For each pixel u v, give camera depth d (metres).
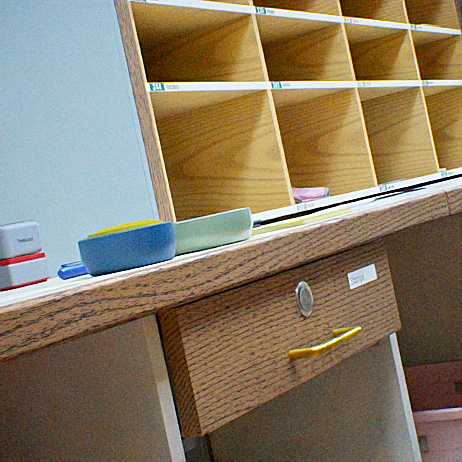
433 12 2.546
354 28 2.060
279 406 1.320
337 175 1.991
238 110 1.700
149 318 0.858
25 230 1.078
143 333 0.851
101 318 0.760
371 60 2.284
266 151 1.684
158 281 0.825
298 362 1.011
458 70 2.532
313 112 2.001
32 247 1.082
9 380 0.927
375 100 2.290
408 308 1.948
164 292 0.829
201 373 0.874
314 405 1.296
